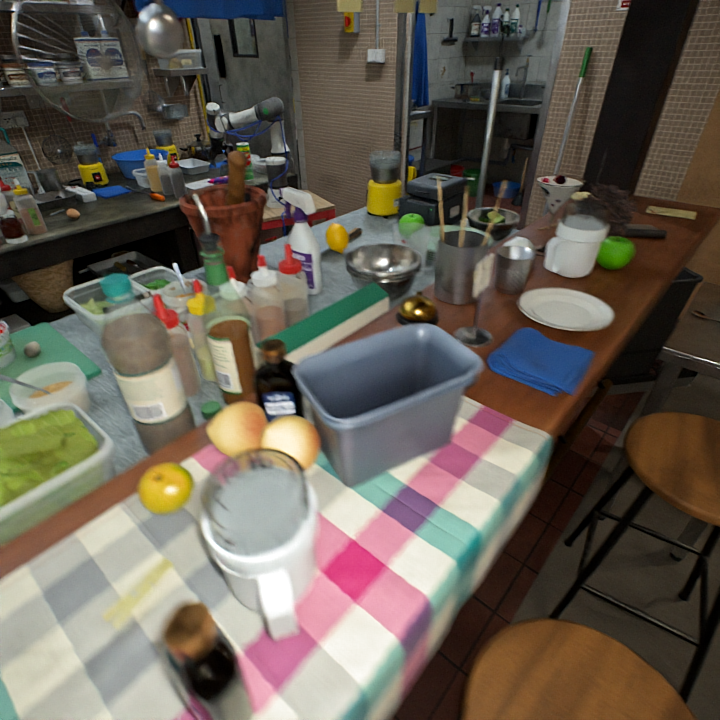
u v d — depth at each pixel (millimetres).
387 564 490
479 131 5062
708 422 1080
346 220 1576
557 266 1044
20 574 491
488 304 956
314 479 586
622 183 1483
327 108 3432
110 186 2381
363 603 457
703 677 1235
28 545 519
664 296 1898
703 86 2030
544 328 875
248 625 443
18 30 2182
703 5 1925
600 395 1783
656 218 1363
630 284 1018
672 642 1304
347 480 556
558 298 953
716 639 1309
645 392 2190
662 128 2184
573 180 1094
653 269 1078
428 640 497
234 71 3847
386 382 628
